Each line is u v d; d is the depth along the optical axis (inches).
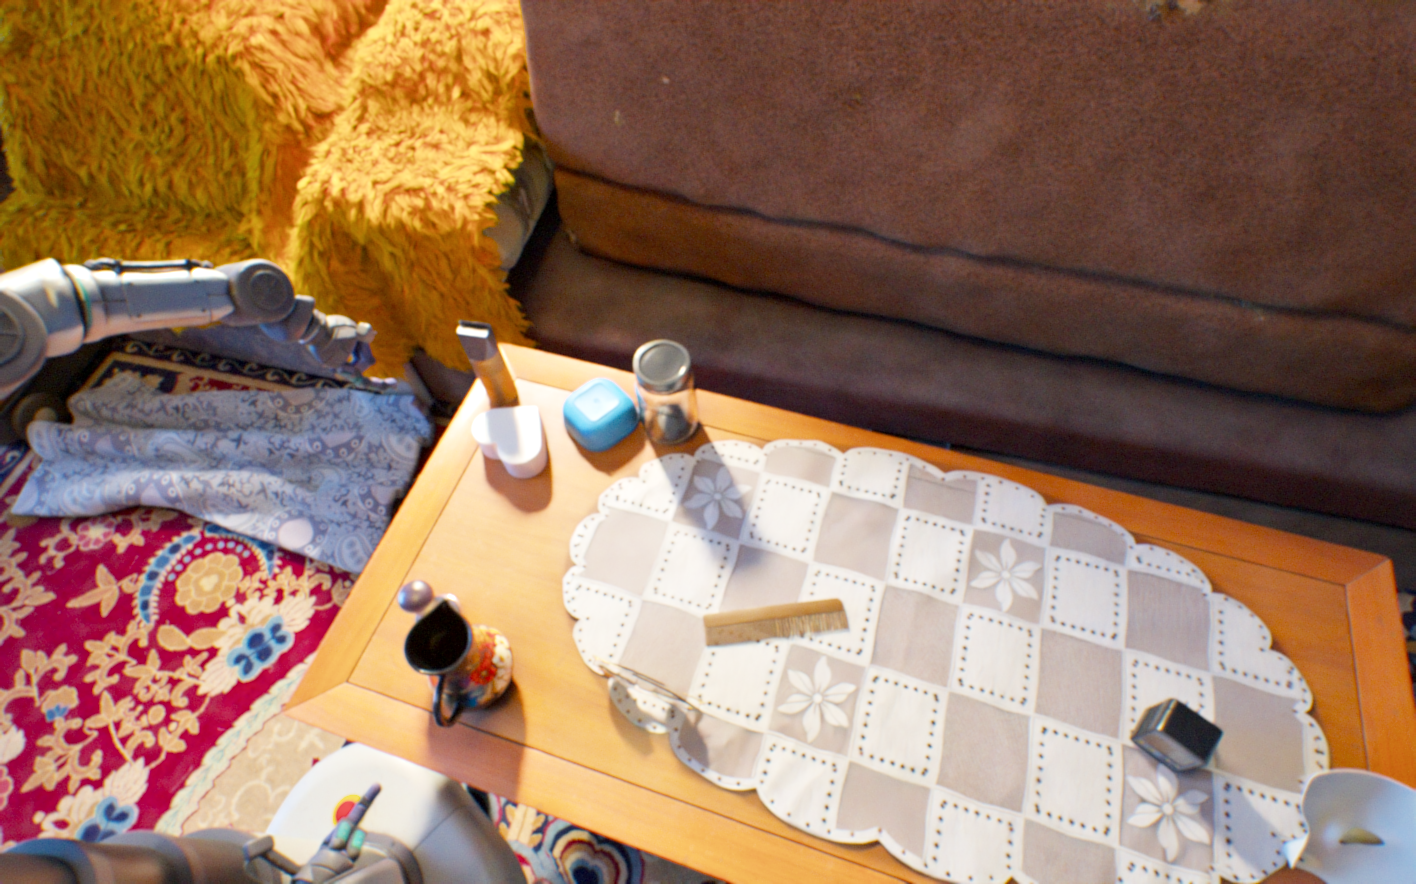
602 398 41.00
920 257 44.20
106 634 57.49
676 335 52.00
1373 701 32.89
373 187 45.12
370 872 16.88
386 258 46.52
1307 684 33.40
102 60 52.63
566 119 45.32
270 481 60.89
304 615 57.68
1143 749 31.98
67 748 53.11
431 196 44.73
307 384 69.62
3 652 57.04
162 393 68.53
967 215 40.85
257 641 56.73
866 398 49.63
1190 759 29.98
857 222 43.45
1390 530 48.62
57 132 55.62
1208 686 33.41
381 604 37.06
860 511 38.63
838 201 42.73
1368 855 28.69
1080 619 35.23
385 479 62.64
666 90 41.32
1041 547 37.25
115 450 62.92
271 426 65.64
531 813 49.74
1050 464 52.07
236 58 48.54
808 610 35.80
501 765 32.89
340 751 43.01
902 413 49.83
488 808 50.00
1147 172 36.40
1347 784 28.22
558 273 55.53
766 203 44.27
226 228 56.64
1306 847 29.50
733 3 36.96
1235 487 47.75
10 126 55.38
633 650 35.31
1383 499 45.17
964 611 35.63
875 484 39.39
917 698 33.58
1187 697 33.19
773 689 34.09
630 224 49.76
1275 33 31.51
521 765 32.86
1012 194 39.22
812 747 32.70
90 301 23.08
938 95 36.84
